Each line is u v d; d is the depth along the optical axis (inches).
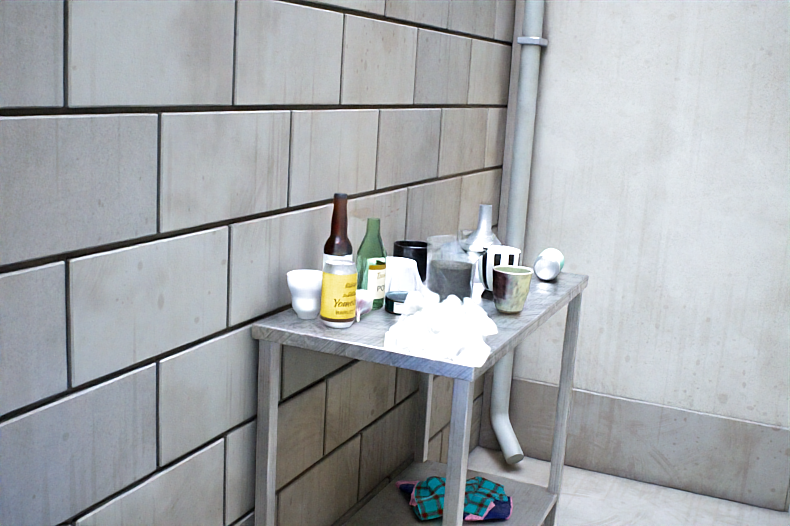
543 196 117.85
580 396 119.82
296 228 71.69
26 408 48.17
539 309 76.57
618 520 107.15
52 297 48.36
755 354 109.82
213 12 57.85
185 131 57.00
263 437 68.92
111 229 51.96
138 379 56.10
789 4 101.83
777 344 108.53
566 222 117.13
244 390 67.86
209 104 58.94
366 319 70.17
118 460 55.32
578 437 120.85
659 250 112.72
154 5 52.54
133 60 51.60
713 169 108.42
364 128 80.29
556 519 96.77
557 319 119.76
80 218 49.50
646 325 114.93
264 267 68.08
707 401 113.20
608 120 112.75
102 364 52.82
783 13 102.27
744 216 107.79
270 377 67.75
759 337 109.30
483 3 104.07
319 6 70.84
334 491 85.12
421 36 89.01
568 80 114.01
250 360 68.06
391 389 94.62
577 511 108.98
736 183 107.57
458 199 105.39
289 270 71.60
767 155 105.57
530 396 122.79
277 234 69.15
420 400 100.52
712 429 113.18
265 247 67.81
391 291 74.21
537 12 110.91
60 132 47.21
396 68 84.69
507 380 120.80
